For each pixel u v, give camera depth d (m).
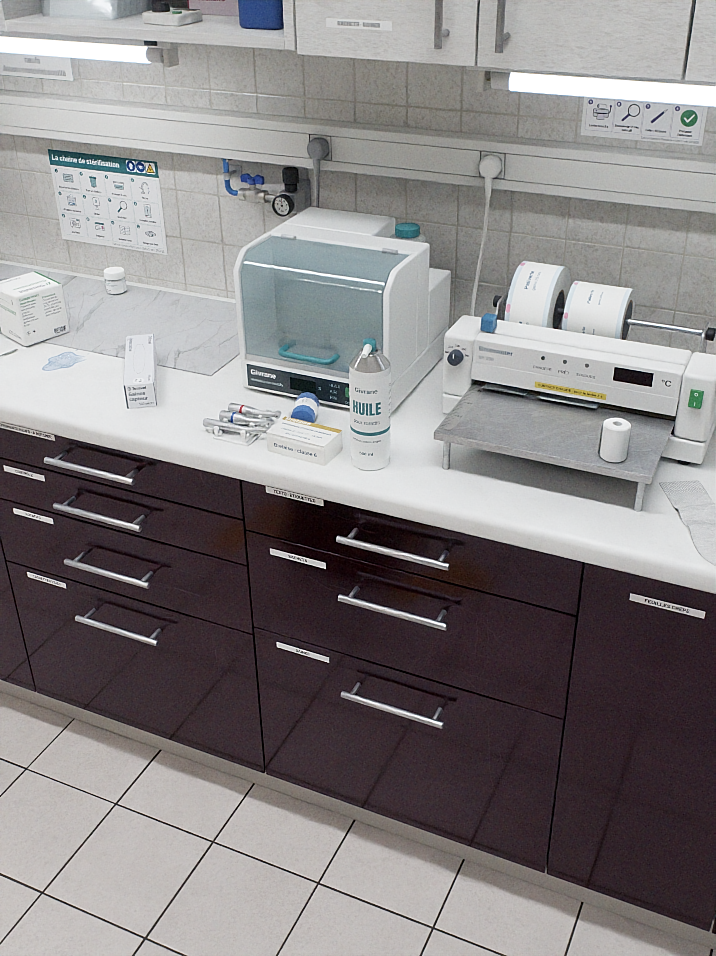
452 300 2.128
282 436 1.737
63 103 2.237
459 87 1.912
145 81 2.184
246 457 1.752
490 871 2.111
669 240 1.885
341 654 1.909
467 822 1.985
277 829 2.208
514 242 2.012
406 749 1.958
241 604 1.957
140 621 2.110
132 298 2.359
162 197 2.308
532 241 1.995
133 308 2.308
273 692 2.042
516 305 1.810
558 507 1.609
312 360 1.818
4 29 1.872
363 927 2.007
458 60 1.558
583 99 1.831
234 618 1.985
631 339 2.006
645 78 1.516
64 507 1.977
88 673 2.275
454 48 1.552
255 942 1.983
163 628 2.090
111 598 2.114
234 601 1.962
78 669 2.284
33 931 2.010
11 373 2.043
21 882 2.106
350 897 2.065
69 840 2.192
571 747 1.779
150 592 2.053
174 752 2.386
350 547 1.772
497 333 1.778
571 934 1.989
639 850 1.828
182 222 2.317
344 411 1.888
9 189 2.482
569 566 1.600
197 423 1.857
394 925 2.010
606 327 1.778
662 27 1.421
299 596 1.881
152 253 2.394
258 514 1.826
